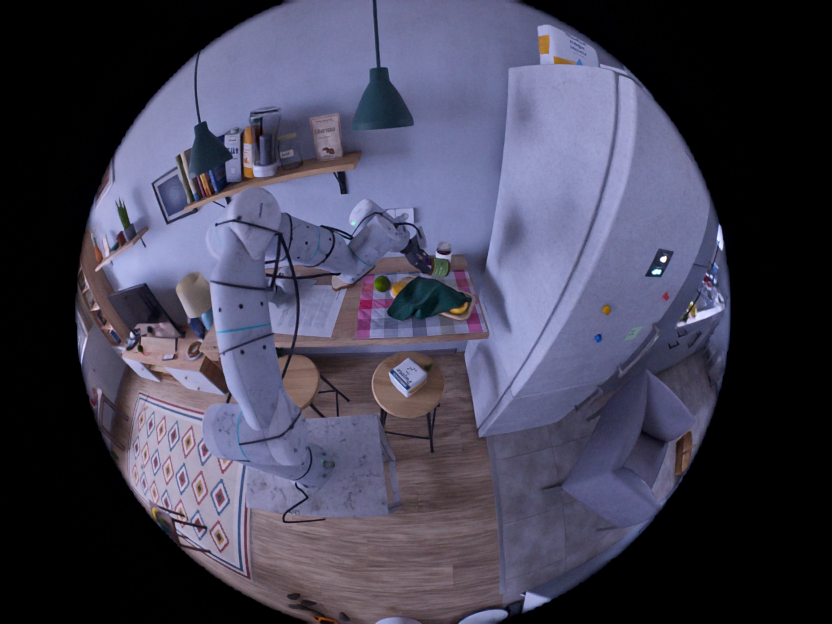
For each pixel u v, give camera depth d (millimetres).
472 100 726
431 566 888
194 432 1414
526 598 493
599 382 970
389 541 1024
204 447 1342
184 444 1318
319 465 601
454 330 940
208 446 324
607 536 701
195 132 445
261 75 567
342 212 1089
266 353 366
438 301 989
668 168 238
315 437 721
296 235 499
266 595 532
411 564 906
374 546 999
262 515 1069
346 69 622
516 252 871
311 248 544
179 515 786
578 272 511
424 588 767
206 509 978
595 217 429
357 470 648
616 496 581
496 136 833
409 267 1215
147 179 728
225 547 785
